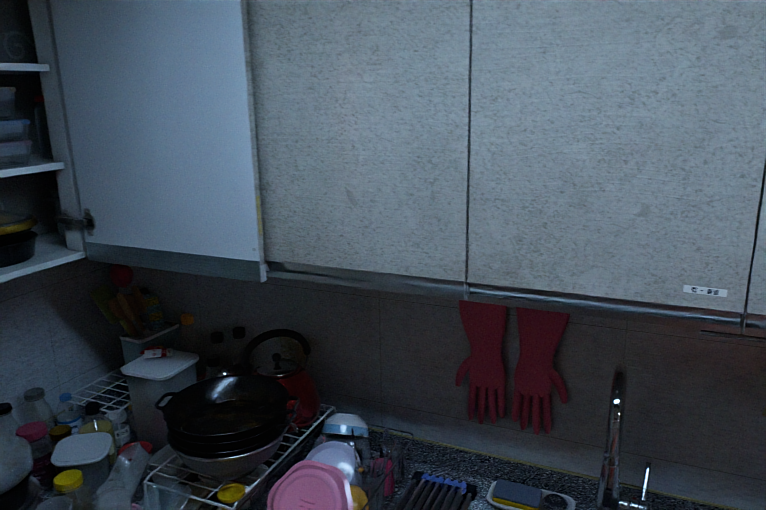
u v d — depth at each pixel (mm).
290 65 1177
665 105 936
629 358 1363
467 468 1597
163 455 1595
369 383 1664
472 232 1112
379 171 1156
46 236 1649
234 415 1449
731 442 1319
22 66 1321
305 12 1137
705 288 976
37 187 1656
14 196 1598
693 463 1363
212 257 1318
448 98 1069
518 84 1015
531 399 1483
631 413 1392
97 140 1370
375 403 1673
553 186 1033
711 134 921
